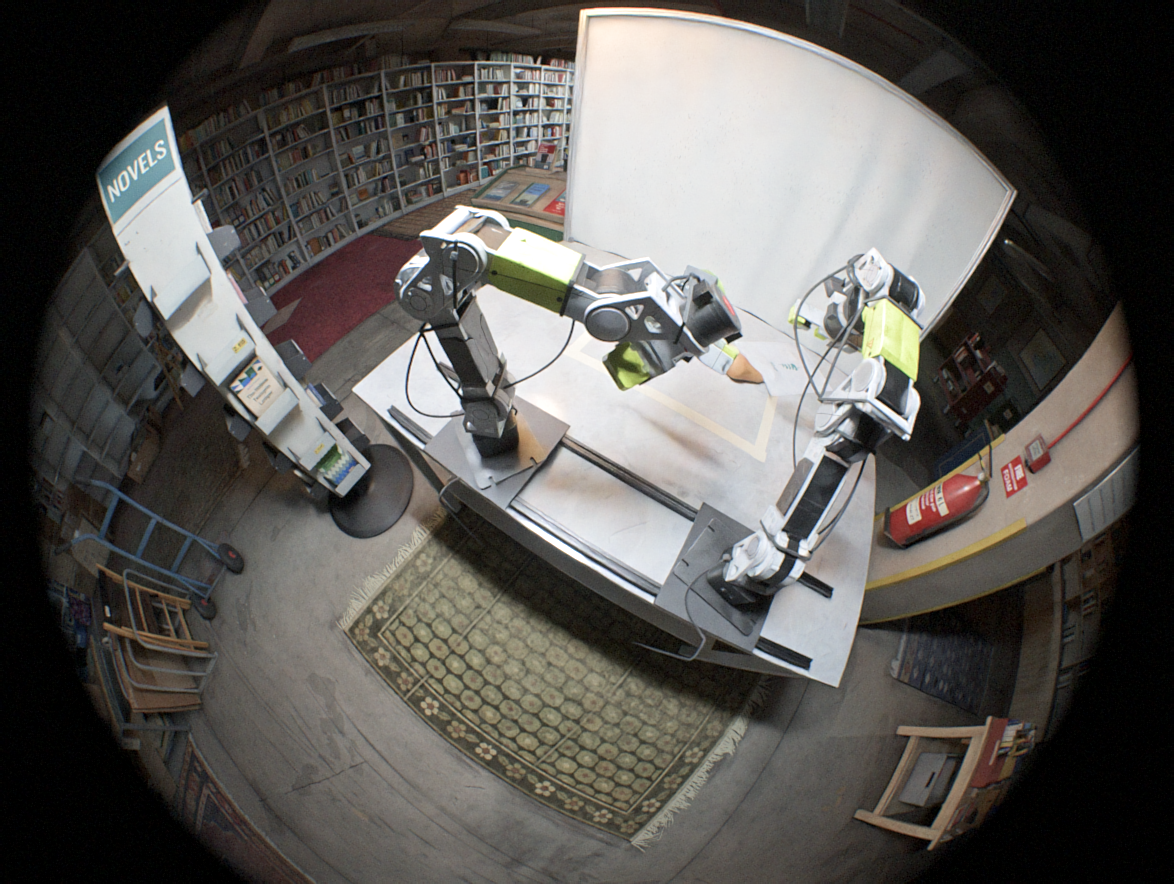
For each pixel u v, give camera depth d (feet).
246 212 4.856
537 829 2.141
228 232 1.027
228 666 2.304
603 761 2.888
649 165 2.360
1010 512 1.089
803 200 1.844
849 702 3.085
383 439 5.179
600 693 3.457
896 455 6.084
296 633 3.169
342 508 4.304
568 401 2.191
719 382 2.426
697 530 1.693
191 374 1.264
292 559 3.791
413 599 3.875
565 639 3.839
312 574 3.752
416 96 6.982
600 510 1.807
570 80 12.283
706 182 2.238
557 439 1.927
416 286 0.865
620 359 1.081
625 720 3.250
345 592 3.734
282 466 2.683
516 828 2.116
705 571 1.413
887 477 5.672
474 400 1.365
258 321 1.754
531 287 0.876
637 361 1.082
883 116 0.729
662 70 1.437
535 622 3.930
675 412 2.221
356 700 2.875
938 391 8.457
